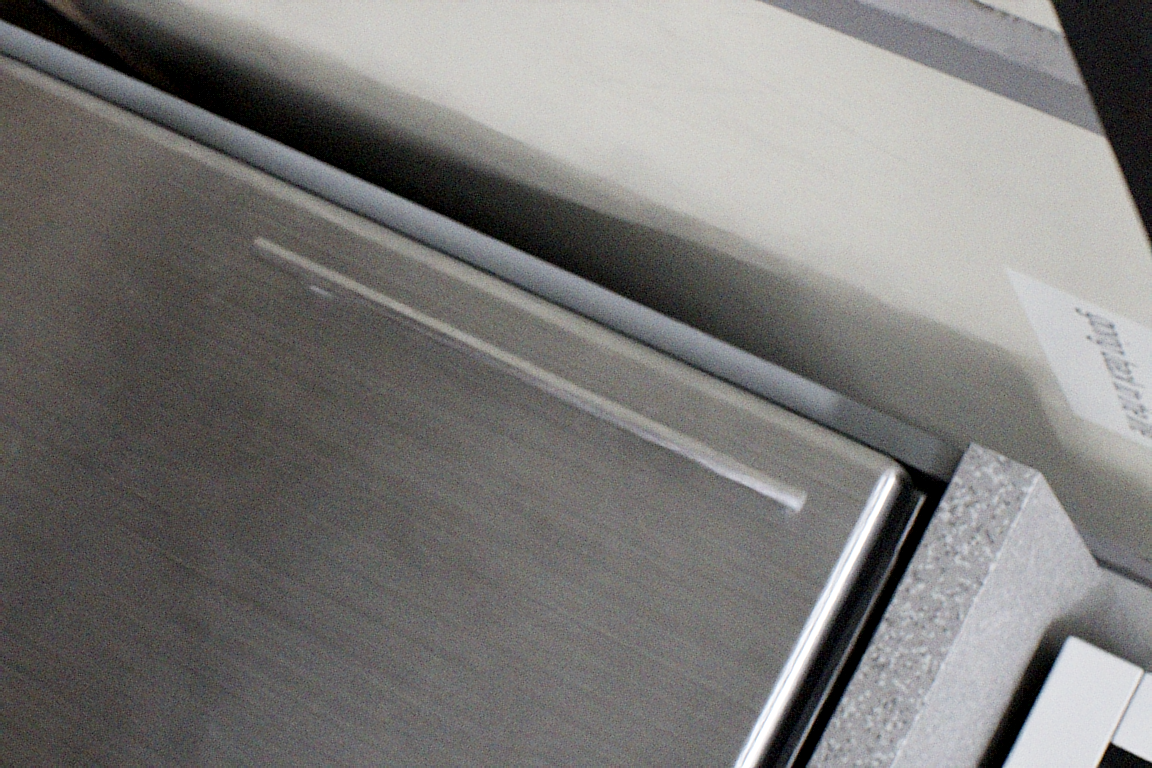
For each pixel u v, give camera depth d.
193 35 1.788
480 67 1.399
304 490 1.518
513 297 1.503
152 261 1.596
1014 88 0.881
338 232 1.554
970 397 1.607
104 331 1.596
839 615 1.396
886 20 0.883
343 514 1.505
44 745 1.538
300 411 1.533
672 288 1.797
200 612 1.523
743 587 1.405
